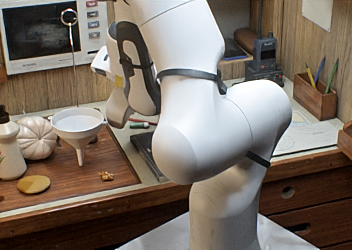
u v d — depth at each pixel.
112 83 1.988
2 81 1.857
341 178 1.749
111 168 1.677
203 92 1.024
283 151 1.718
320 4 1.866
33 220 1.493
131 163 1.696
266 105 1.082
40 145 1.679
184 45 1.036
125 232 1.624
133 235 1.635
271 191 1.693
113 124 1.661
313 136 1.781
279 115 1.096
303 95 1.926
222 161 1.023
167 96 1.048
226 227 1.112
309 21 1.940
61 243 1.578
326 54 1.883
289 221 1.754
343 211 1.799
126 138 1.806
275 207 1.719
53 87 1.934
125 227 1.618
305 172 1.685
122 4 1.313
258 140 1.070
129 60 1.383
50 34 1.837
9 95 1.903
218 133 1.014
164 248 1.374
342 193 1.771
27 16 1.798
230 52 2.133
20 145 1.660
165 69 1.053
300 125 1.840
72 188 1.605
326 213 1.783
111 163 1.698
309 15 1.929
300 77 1.935
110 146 1.771
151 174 1.650
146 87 1.425
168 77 1.050
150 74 1.402
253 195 1.111
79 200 1.561
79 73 1.942
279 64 2.146
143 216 1.621
